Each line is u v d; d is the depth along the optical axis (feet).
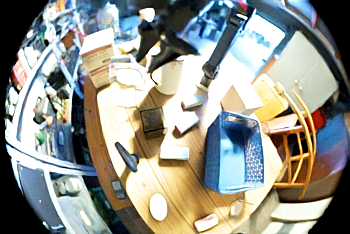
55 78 2.096
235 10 0.689
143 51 0.652
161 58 0.558
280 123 2.149
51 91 1.926
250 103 1.269
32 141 0.817
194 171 1.156
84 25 3.439
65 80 2.254
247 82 6.770
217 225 0.815
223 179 1.129
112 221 1.678
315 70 1.225
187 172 1.138
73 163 1.698
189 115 1.398
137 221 2.204
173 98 1.597
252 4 7.799
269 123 2.676
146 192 0.949
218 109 1.656
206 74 1.548
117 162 1.040
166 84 1.457
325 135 1.807
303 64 1.643
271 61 4.028
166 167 1.129
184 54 0.560
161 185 1.020
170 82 1.427
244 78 6.941
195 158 1.234
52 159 0.955
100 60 1.127
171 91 1.571
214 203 0.981
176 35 0.506
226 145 1.360
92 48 0.907
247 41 15.594
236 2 0.442
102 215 1.622
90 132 2.108
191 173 1.139
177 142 1.294
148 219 0.783
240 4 0.484
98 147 2.004
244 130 1.455
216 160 0.972
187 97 1.536
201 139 1.366
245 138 1.406
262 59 11.484
